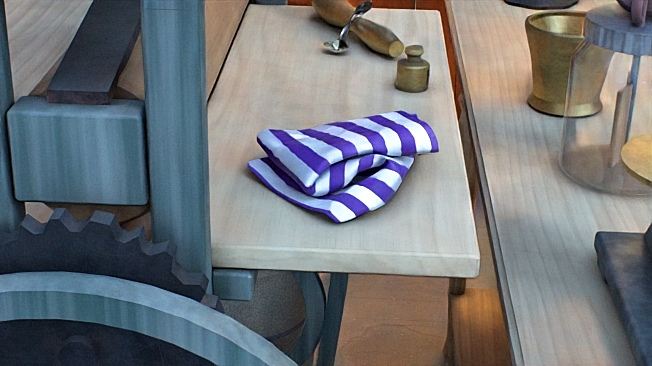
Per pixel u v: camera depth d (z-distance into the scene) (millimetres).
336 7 1248
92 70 739
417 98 1062
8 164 728
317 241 790
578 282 972
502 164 1204
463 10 1760
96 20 800
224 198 851
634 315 865
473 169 2020
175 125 706
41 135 714
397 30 1265
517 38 1628
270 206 840
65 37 1215
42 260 722
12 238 721
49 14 1295
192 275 735
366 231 806
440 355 2307
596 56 1297
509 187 1150
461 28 1669
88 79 728
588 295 951
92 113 708
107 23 796
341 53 1184
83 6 1328
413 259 779
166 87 696
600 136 1284
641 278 919
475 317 2064
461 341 1989
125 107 718
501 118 1330
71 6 1327
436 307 2483
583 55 1293
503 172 1185
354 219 823
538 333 894
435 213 835
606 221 1082
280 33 1245
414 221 822
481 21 1705
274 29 1259
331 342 1556
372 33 1174
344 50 1173
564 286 965
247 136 966
